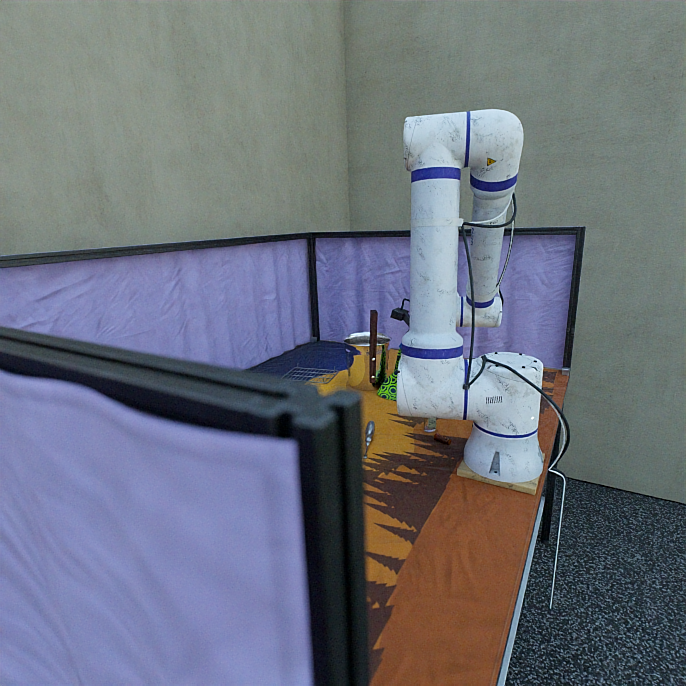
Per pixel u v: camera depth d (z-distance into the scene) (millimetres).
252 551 137
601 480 2471
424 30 2347
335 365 2054
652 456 2313
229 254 1884
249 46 1923
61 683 292
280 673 148
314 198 2474
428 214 1031
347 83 2626
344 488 160
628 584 1829
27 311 1238
